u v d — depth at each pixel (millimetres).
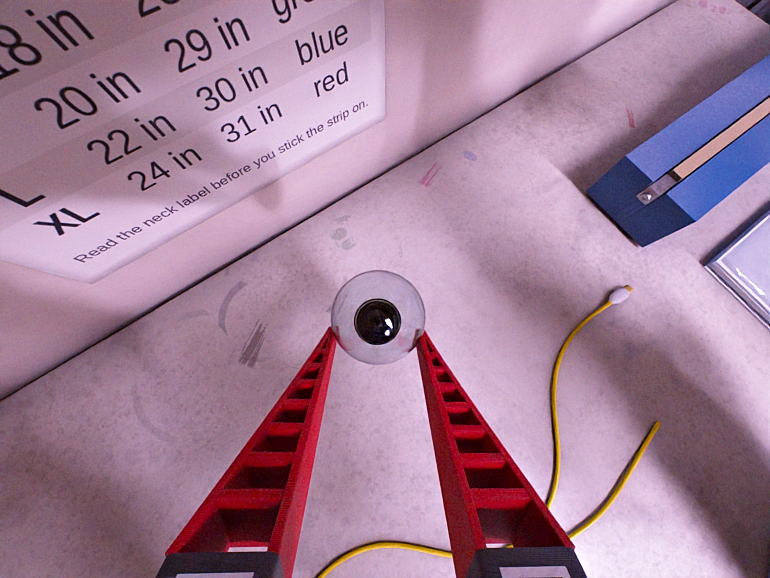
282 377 277
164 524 243
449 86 294
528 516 79
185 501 248
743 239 313
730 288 310
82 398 267
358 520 248
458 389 116
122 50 136
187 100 167
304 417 106
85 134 152
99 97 144
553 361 287
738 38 415
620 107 376
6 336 222
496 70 319
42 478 250
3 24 111
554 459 264
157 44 141
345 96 227
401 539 245
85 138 154
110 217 194
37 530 240
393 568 239
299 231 318
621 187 300
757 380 287
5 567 233
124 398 268
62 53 126
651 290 310
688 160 278
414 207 329
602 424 273
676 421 275
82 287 228
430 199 332
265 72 179
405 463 260
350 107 239
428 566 240
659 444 270
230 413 267
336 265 308
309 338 287
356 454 261
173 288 292
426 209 329
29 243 177
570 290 307
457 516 80
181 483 251
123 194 187
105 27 127
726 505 258
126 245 219
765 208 341
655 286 311
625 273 314
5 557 235
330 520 247
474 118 373
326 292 300
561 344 292
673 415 277
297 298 298
